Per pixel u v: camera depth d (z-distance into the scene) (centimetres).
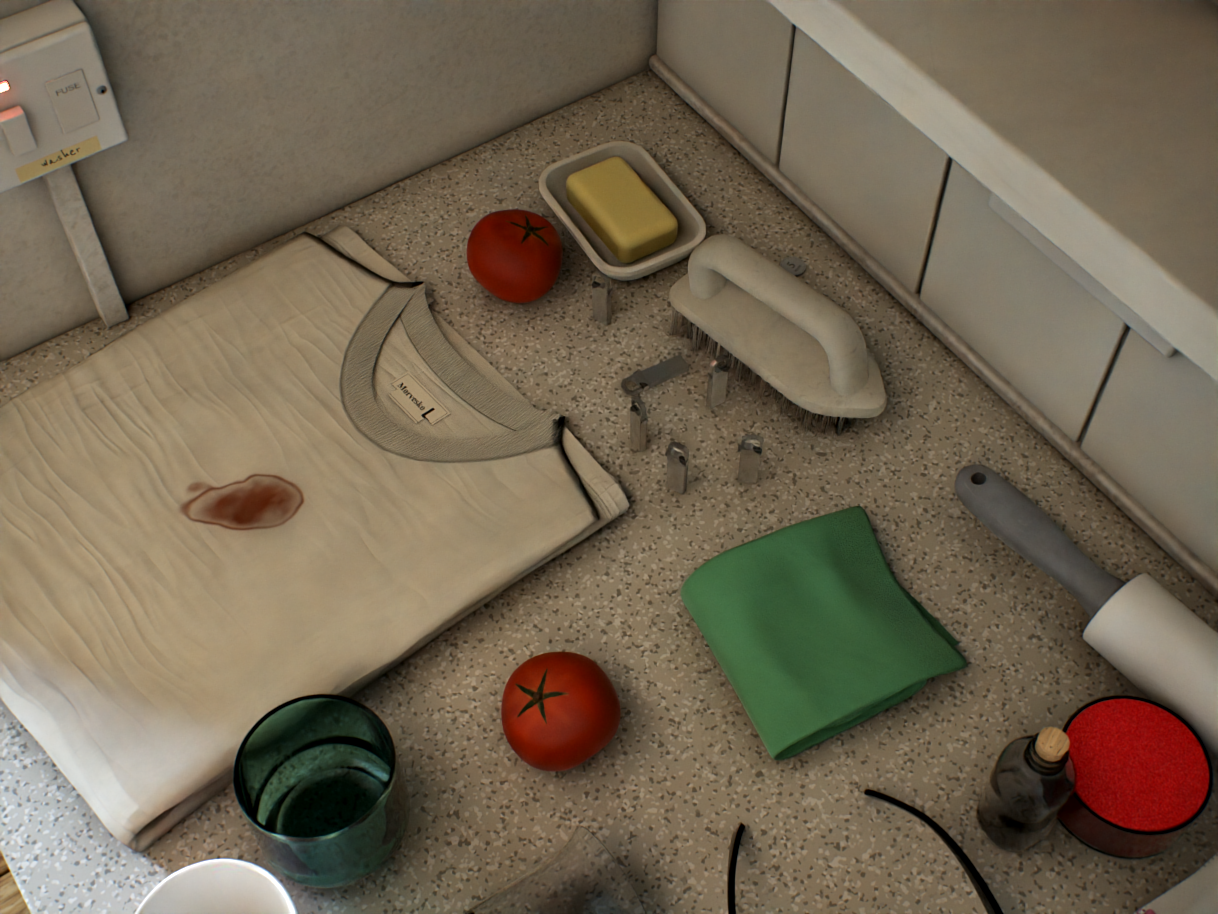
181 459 95.7
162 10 91.1
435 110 109.8
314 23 98.2
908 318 104.7
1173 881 81.4
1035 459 97.7
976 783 84.7
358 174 109.7
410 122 109.2
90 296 103.0
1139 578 86.7
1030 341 95.9
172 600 89.8
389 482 95.1
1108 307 86.8
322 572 90.6
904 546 93.8
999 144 47.2
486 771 85.0
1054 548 89.6
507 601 91.4
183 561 91.6
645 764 85.3
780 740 83.8
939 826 79.8
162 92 95.1
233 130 100.4
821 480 96.7
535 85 114.0
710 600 87.8
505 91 112.6
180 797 81.3
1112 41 49.8
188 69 95.0
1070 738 82.3
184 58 94.3
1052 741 75.2
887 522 94.8
